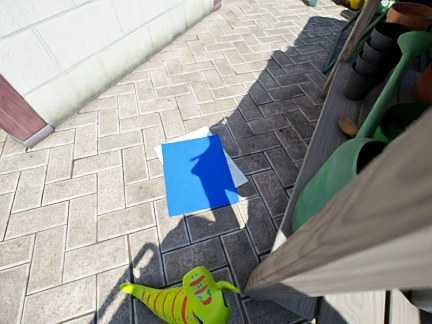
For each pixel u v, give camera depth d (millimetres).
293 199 561
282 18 1714
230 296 609
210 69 1289
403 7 720
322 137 689
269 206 770
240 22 1665
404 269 111
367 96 814
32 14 756
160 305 540
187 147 923
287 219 529
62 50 887
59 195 790
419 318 415
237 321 575
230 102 1106
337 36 1504
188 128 994
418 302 411
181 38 1506
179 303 498
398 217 94
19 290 613
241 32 1567
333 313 419
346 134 698
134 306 596
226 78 1229
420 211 83
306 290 239
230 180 823
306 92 1159
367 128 507
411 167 101
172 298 523
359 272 139
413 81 873
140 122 1015
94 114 1045
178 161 880
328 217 183
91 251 676
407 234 90
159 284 625
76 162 878
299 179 597
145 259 664
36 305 593
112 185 815
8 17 705
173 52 1393
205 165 869
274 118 1037
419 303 409
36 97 871
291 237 294
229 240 700
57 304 595
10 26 718
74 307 591
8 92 774
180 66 1301
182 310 484
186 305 485
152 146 929
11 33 729
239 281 631
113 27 1048
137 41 1210
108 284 623
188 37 1515
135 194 794
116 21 1049
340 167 366
